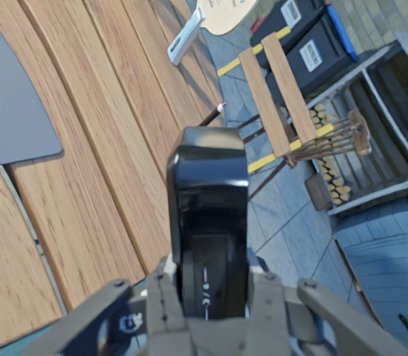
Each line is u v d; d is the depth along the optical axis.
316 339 0.108
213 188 0.119
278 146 0.931
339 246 3.064
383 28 3.062
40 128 0.258
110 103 0.339
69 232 0.243
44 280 0.217
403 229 2.582
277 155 0.927
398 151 3.038
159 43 0.481
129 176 0.317
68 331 0.086
